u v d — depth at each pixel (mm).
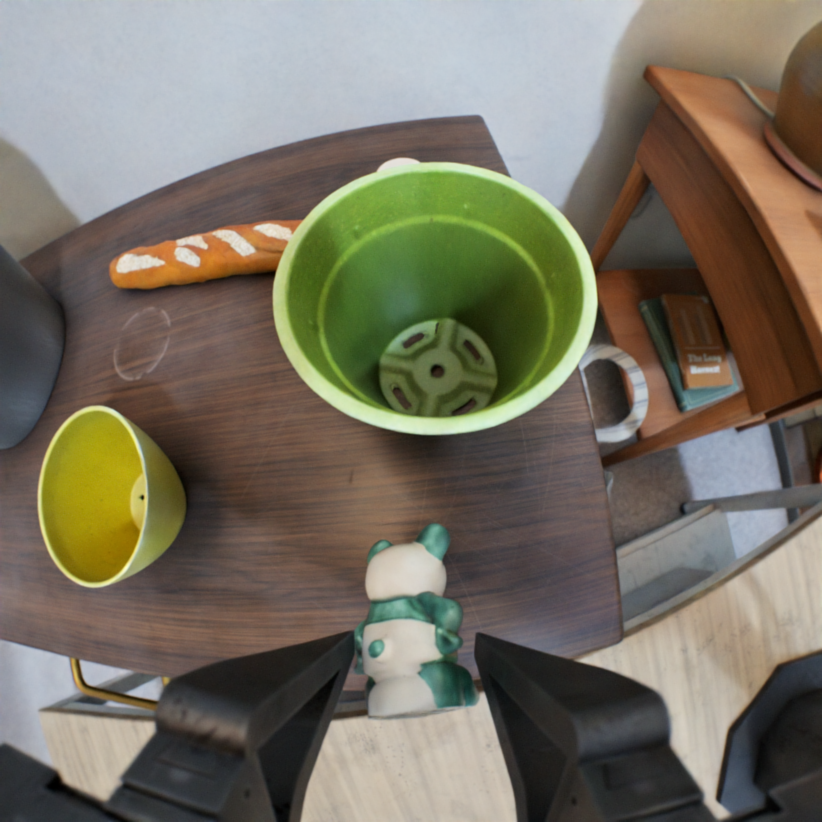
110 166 340
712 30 239
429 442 231
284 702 64
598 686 61
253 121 353
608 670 68
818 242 210
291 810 58
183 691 53
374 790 242
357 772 248
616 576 202
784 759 174
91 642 205
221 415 245
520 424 230
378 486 226
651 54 285
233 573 217
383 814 233
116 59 224
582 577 203
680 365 575
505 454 226
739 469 722
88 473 202
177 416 247
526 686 72
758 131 251
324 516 224
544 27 271
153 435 245
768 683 227
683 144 305
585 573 204
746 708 226
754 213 230
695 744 224
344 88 336
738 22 222
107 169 343
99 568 172
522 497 219
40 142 267
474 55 308
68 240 319
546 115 391
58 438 175
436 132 304
